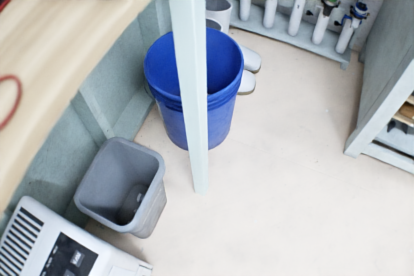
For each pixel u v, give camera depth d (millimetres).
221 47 1006
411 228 999
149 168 923
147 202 767
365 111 1013
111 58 986
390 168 1126
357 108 1264
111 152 877
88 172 802
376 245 978
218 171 1128
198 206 1066
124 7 231
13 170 169
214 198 1080
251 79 1256
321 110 1256
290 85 1316
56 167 888
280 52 1410
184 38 440
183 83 542
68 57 205
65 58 205
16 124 178
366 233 1003
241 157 1155
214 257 980
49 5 240
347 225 1022
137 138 1192
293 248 990
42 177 829
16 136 174
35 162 778
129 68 1130
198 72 506
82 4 237
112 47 965
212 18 1141
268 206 1064
